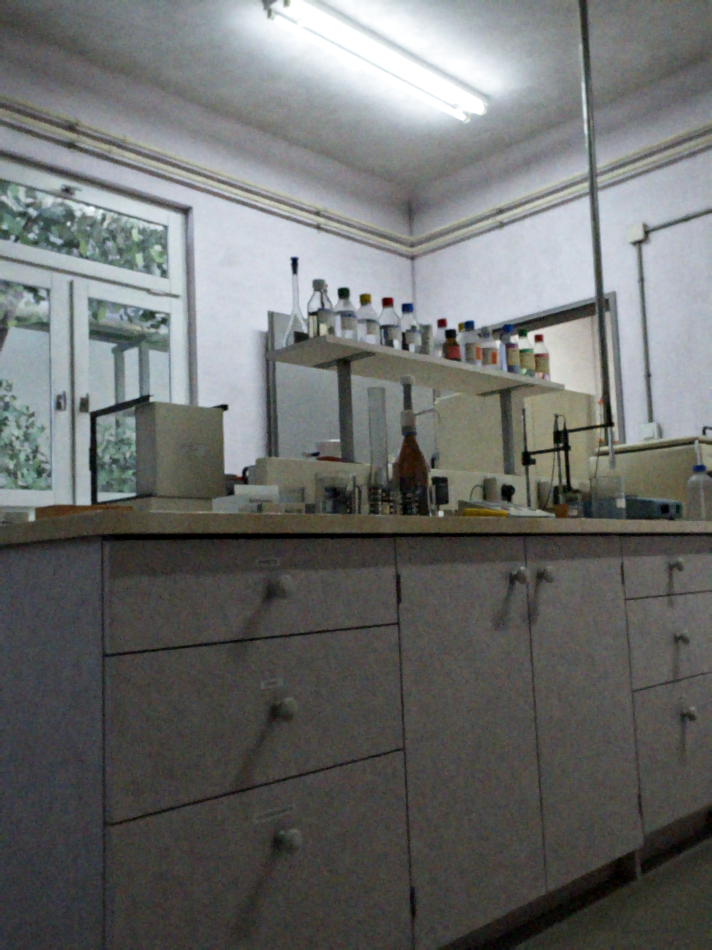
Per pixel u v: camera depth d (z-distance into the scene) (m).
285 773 1.342
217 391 4.226
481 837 1.647
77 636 1.220
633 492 2.747
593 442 3.194
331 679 1.425
